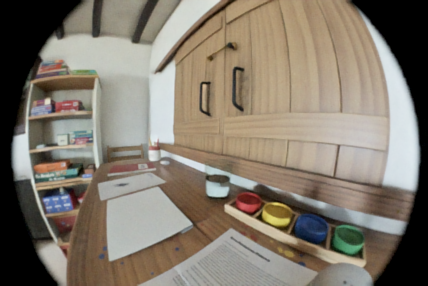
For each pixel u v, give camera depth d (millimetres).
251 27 268
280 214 208
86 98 836
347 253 99
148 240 163
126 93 1118
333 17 116
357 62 121
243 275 120
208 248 165
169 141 834
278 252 151
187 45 504
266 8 219
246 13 266
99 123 933
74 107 621
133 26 824
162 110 901
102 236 151
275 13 208
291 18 185
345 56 135
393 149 108
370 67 104
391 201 90
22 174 381
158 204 262
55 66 398
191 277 117
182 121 604
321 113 190
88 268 87
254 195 275
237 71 331
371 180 134
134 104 1200
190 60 509
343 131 165
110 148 1056
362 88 129
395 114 95
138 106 1233
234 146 372
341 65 147
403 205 65
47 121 588
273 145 282
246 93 320
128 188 340
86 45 677
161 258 140
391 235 82
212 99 424
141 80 1194
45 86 427
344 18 97
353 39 108
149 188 356
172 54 675
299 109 228
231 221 230
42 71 313
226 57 353
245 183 390
